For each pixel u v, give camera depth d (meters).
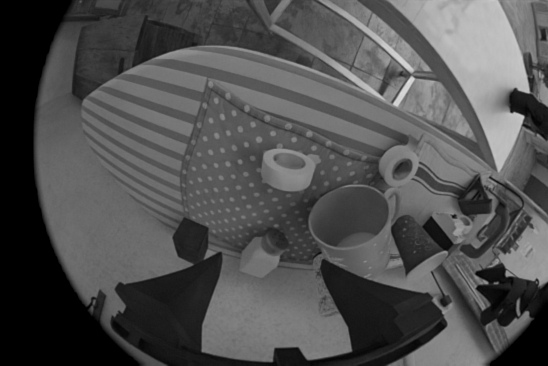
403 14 0.160
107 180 0.265
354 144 0.212
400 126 0.210
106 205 0.209
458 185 0.278
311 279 0.357
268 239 0.223
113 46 0.294
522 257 0.919
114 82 0.130
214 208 0.227
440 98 1.136
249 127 0.188
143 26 0.326
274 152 0.186
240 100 0.176
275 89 0.177
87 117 0.126
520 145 1.659
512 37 0.163
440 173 0.253
